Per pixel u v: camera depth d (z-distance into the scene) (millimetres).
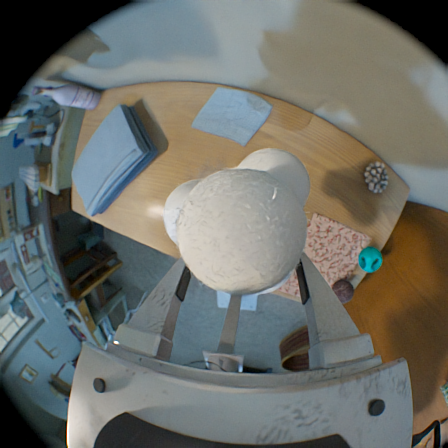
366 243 351
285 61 113
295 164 100
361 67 63
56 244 609
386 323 320
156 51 93
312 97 187
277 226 55
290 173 98
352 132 236
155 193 348
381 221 321
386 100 91
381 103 104
